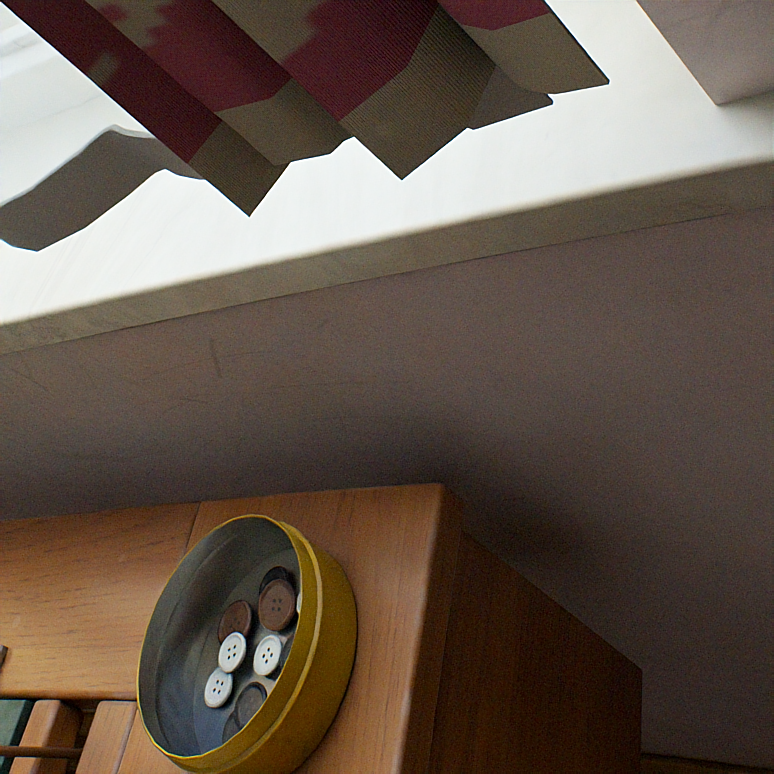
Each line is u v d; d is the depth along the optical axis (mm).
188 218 633
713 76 444
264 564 709
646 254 546
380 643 631
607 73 503
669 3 419
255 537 695
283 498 734
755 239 518
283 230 574
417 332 654
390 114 324
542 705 692
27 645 795
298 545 646
